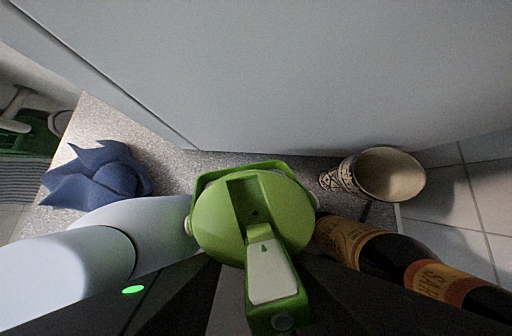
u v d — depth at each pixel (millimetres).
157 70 87
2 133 1058
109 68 87
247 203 91
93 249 54
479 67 77
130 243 68
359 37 64
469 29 60
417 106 112
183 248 85
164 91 106
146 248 73
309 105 116
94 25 64
